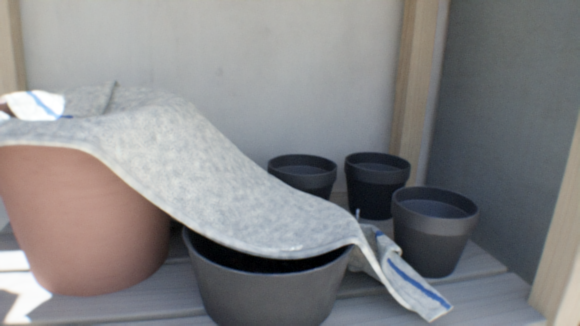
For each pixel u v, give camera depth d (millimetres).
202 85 671
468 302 437
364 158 702
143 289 437
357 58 723
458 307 428
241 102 697
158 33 629
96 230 385
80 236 381
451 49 724
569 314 397
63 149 341
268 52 681
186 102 448
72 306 398
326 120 746
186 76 660
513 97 580
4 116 390
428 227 450
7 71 528
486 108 640
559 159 503
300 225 430
